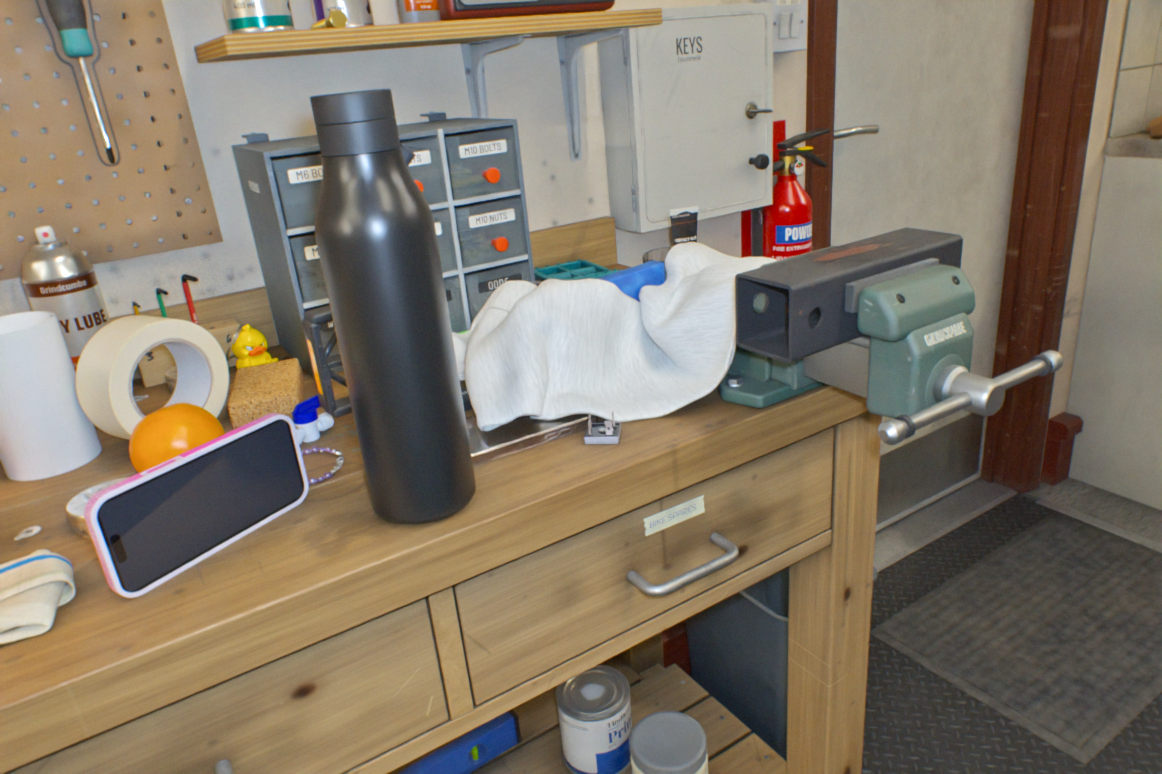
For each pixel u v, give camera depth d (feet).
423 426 1.808
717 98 3.946
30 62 2.642
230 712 1.805
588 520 2.071
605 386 2.509
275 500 1.988
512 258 3.184
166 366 2.972
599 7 3.293
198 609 1.668
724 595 2.621
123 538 1.685
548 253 3.883
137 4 2.751
